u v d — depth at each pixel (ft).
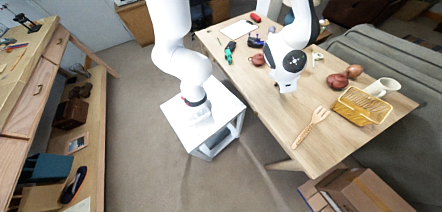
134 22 6.736
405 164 2.517
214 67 6.342
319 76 2.347
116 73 6.472
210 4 7.417
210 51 3.094
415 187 2.536
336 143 1.710
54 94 4.849
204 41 3.355
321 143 1.729
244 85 2.413
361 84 2.164
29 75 2.652
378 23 6.431
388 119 1.810
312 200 3.163
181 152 4.248
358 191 2.480
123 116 5.287
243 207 3.320
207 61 1.235
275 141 4.132
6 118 2.058
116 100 5.813
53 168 3.017
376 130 1.747
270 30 3.089
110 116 5.356
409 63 2.051
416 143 2.239
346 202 2.504
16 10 4.989
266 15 3.846
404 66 2.079
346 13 6.440
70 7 6.318
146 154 4.331
